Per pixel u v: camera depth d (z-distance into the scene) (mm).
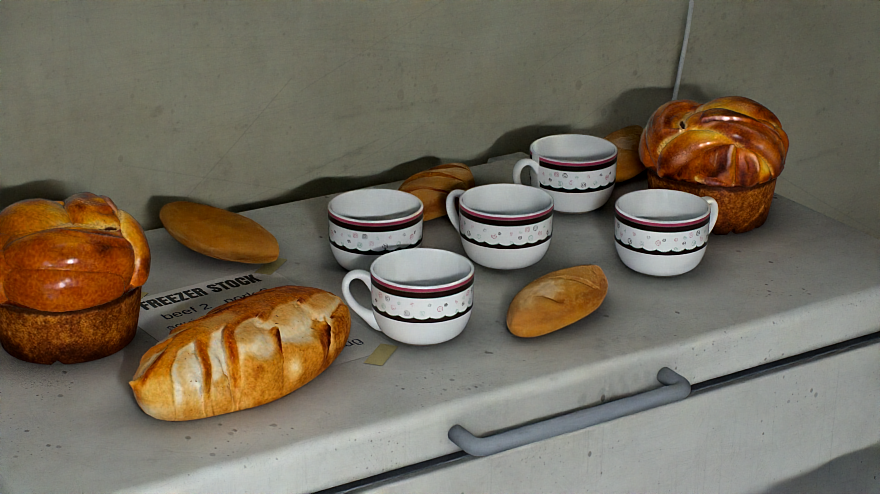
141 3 2315
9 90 2260
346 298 1965
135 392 1779
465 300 1941
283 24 2431
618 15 2721
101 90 2324
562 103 2719
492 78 2637
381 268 1989
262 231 2151
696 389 2022
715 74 2858
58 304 1854
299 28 2446
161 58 2354
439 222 2295
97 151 2349
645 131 2297
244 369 1804
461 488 1874
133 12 2313
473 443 1807
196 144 2420
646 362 1950
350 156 2553
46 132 2304
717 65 2855
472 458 1875
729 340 2005
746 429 2070
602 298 2021
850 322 2098
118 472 1698
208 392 1780
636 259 2119
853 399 2150
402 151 2596
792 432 2112
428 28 2553
